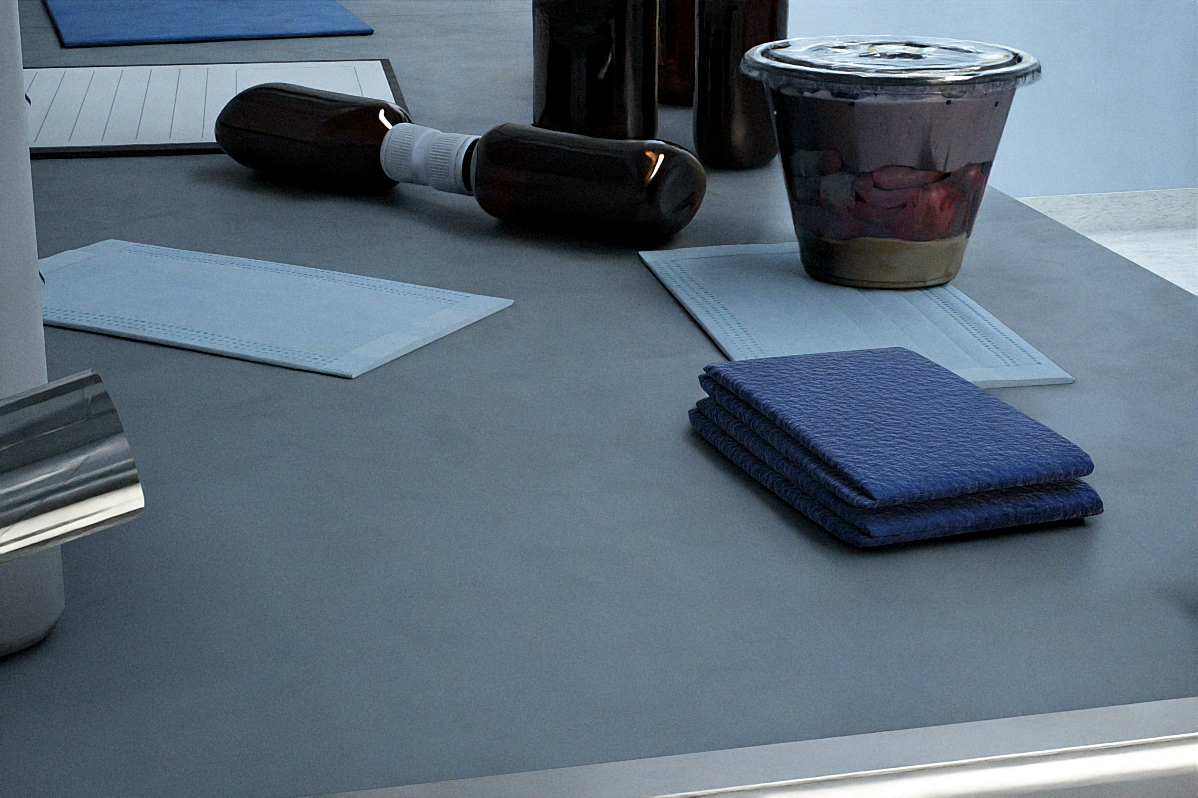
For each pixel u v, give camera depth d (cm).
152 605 51.2
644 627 50.1
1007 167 445.3
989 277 79.1
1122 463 60.5
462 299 75.5
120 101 109.3
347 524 56.1
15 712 46.0
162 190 92.2
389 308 74.2
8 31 45.0
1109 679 47.5
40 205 89.6
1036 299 76.4
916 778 43.2
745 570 53.3
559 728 45.3
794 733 45.1
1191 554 54.3
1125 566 53.6
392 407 65.0
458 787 42.6
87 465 21.7
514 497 58.0
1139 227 456.2
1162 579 52.8
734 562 53.8
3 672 47.8
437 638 49.5
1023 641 49.4
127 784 43.0
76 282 77.1
